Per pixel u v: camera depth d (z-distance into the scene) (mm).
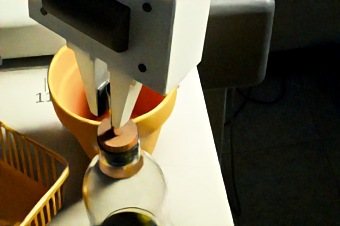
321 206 1749
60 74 715
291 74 2117
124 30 406
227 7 865
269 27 905
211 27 877
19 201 698
